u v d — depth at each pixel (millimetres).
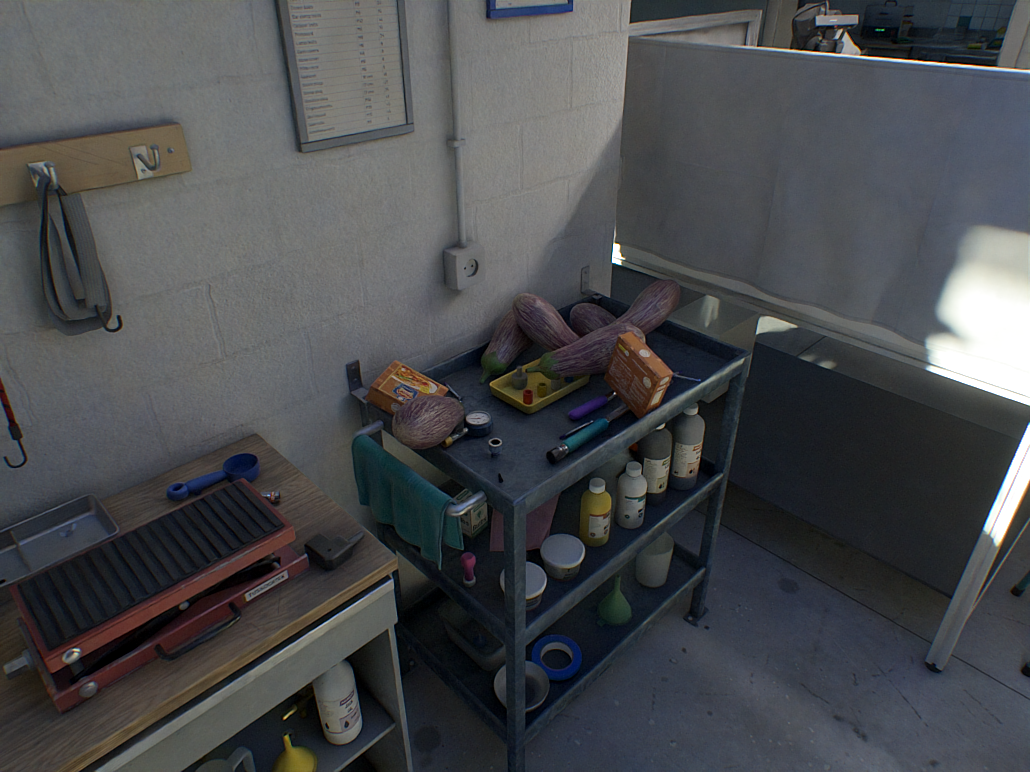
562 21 1546
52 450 1139
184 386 1252
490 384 1557
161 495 1229
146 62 1031
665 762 1729
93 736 856
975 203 1439
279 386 1388
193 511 1052
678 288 1658
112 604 904
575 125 1693
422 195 1457
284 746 1334
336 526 1161
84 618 886
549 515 1717
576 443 1382
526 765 1724
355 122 1283
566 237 1821
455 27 1338
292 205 1268
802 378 2797
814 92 1589
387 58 1280
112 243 1087
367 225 1392
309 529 1155
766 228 1792
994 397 3104
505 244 1677
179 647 963
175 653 926
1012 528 2078
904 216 1559
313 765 1298
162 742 941
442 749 1759
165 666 938
